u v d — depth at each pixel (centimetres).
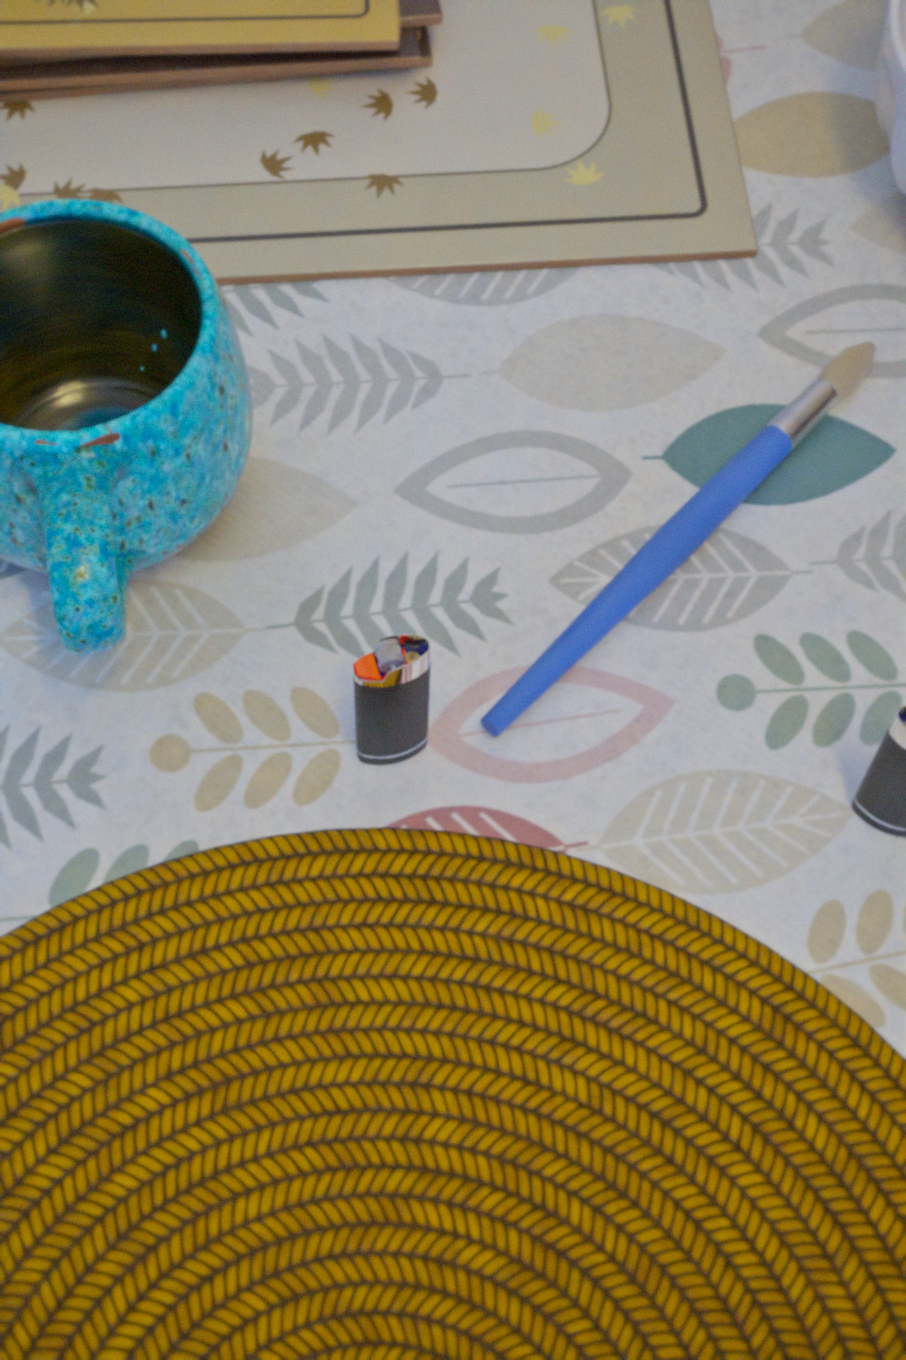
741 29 72.6
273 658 60.4
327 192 68.1
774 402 65.1
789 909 57.1
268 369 65.3
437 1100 53.8
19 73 68.2
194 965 55.3
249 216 67.5
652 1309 51.5
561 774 58.9
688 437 64.4
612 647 60.9
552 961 55.6
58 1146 53.1
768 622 61.4
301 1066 54.2
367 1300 51.4
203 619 61.0
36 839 57.5
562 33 71.7
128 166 68.4
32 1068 54.0
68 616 52.5
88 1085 53.8
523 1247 52.0
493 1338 51.0
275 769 58.7
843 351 64.9
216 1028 54.7
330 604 61.3
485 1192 52.7
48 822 57.8
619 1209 52.5
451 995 55.1
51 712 59.4
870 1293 51.7
